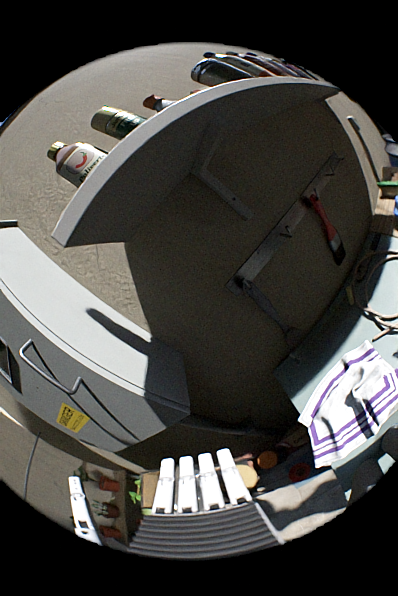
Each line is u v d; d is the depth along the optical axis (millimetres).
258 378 452
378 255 252
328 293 375
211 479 82
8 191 152
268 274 330
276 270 329
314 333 383
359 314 273
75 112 111
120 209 134
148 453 635
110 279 294
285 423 693
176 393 245
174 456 679
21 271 166
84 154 122
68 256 263
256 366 428
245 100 69
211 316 349
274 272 330
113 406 201
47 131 112
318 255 328
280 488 401
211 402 466
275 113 166
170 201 257
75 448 644
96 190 79
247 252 308
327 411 201
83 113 123
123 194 114
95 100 106
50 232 236
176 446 603
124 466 795
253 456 697
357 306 288
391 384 102
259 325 375
